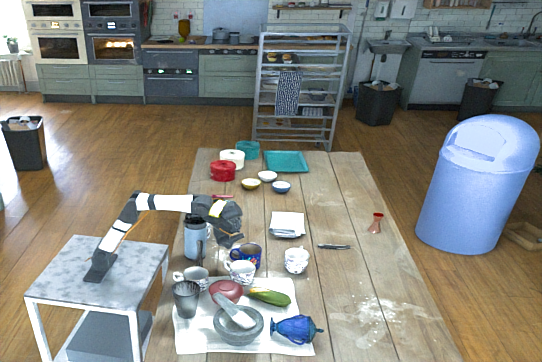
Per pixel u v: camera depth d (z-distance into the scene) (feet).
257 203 7.987
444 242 10.472
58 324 8.733
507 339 8.256
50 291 6.193
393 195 12.843
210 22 19.599
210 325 5.498
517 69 17.528
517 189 9.574
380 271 6.335
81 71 19.420
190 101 19.844
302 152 9.826
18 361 7.981
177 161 14.982
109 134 17.117
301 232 6.989
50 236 11.316
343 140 16.306
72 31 18.505
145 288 6.219
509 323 8.592
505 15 18.260
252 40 18.330
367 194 8.207
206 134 16.982
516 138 8.994
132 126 17.813
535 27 18.121
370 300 5.837
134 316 5.922
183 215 7.678
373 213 7.088
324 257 6.627
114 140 16.605
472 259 10.286
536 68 17.436
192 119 18.391
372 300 5.837
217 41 18.720
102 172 14.358
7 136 13.739
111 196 13.020
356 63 19.645
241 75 18.762
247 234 7.164
